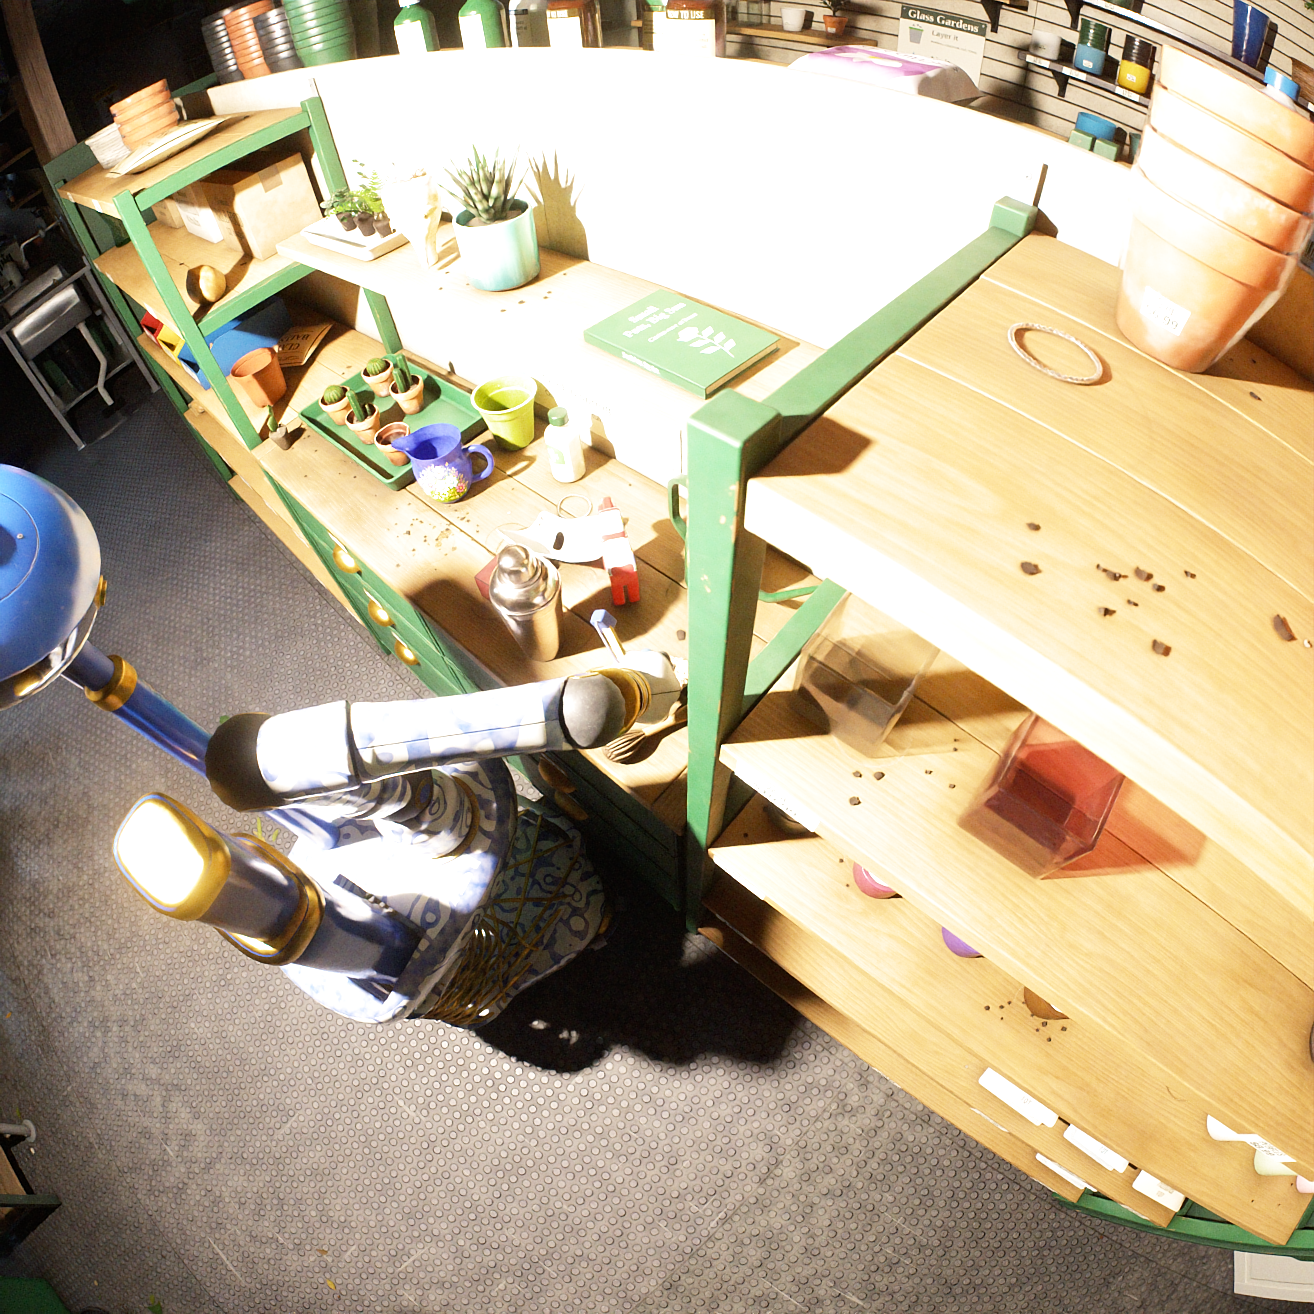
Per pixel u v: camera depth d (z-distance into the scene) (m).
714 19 0.573
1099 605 0.240
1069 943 0.419
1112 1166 0.732
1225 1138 0.490
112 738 1.923
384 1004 0.890
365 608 1.668
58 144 1.172
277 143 1.136
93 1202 1.086
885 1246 1.088
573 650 0.955
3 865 1.664
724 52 0.637
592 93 0.624
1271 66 0.925
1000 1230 1.062
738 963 1.399
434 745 0.563
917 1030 0.960
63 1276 0.890
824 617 0.590
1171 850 0.445
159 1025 1.418
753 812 0.832
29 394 3.488
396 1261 1.113
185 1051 1.383
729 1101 1.319
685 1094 1.335
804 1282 1.061
